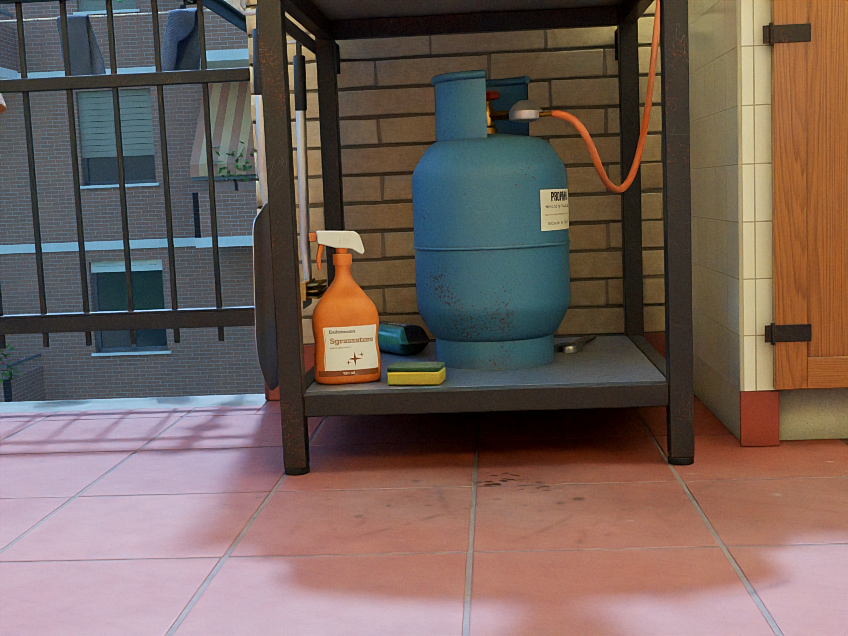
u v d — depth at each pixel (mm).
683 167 1835
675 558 1427
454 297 2071
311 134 2582
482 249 2038
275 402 2636
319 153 2586
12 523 1713
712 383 2292
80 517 1731
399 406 1915
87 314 2658
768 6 1913
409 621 1256
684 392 1879
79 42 3088
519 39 2529
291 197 1881
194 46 3087
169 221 2628
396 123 2566
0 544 1609
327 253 2510
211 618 1290
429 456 2033
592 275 2582
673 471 1862
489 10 2412
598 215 2565
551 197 2073
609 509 1655
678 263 1854
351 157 2582
